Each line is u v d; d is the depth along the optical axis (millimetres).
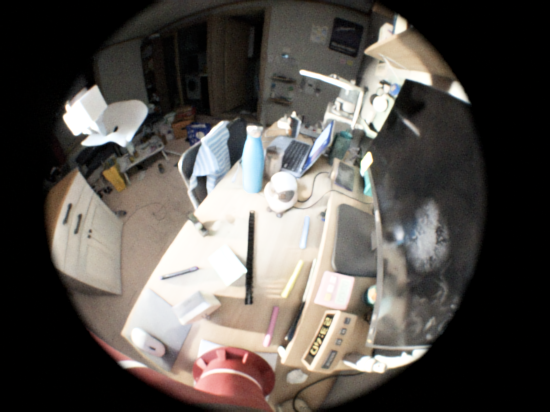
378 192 303
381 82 504
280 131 938
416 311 83
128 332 187
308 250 451
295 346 198
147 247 1032
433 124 135
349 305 254
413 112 194
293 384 172
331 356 140
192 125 1706
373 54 373
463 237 60
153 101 2565
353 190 493
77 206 493
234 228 481
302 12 937
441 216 108
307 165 603
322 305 259
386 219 242
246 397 65
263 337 276
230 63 2070
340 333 169
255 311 324
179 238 434
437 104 114
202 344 234
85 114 118
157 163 1739
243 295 350
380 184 303
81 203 545
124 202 1281
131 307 658
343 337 165
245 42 2009
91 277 444
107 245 767
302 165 694
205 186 617
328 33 1084
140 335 183
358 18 715
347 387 116
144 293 292
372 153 383
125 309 623
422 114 164
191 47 2695
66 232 332
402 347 62
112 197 1294
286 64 1650
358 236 361
